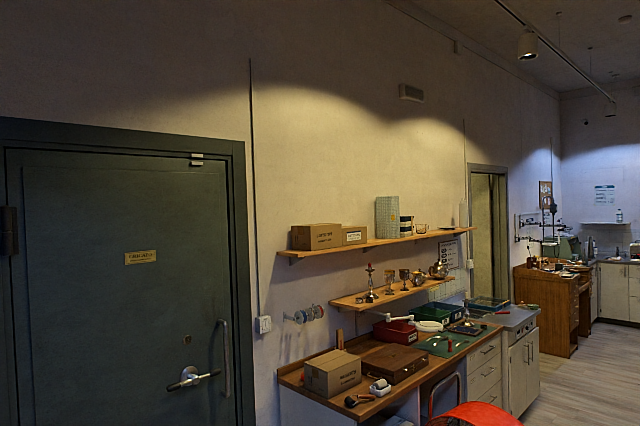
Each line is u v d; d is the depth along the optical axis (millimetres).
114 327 1615
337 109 2577
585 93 5949
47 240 1456
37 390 1429
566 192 6185
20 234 1403
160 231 1753
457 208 3745
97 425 1567
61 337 1484
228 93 2005
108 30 1610
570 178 6138
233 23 2029
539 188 5449
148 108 1722
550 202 5792
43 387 1442
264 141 2162
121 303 1635
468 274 3899
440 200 3518
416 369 2184
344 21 2633
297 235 2227
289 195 2284
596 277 5460
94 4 1574
